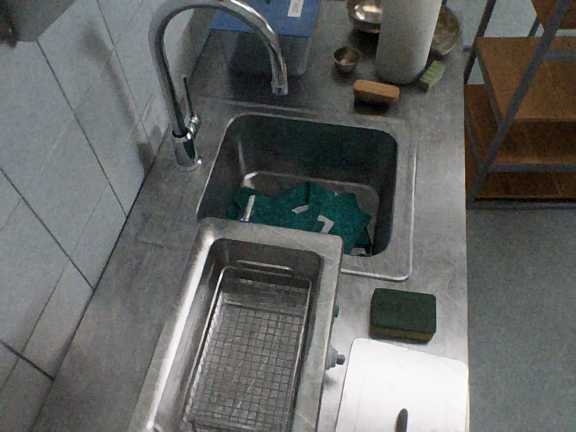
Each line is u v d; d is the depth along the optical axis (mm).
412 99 1056
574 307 1743
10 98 565
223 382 628
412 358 730
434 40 1164
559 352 1654
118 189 853
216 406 612
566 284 1794
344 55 1129
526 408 1555
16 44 562
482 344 1674
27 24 538
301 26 1012
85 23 688
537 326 1706
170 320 566
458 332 760
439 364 724
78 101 698
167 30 961
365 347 741
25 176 609
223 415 606
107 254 847
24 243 625
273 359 644
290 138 1074
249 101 1058
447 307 783
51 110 641
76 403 712
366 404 693
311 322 564
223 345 647
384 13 993
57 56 638
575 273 1819
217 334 665
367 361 729
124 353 753
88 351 756
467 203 1955
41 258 664
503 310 1742
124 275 829
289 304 687
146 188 934
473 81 2425
